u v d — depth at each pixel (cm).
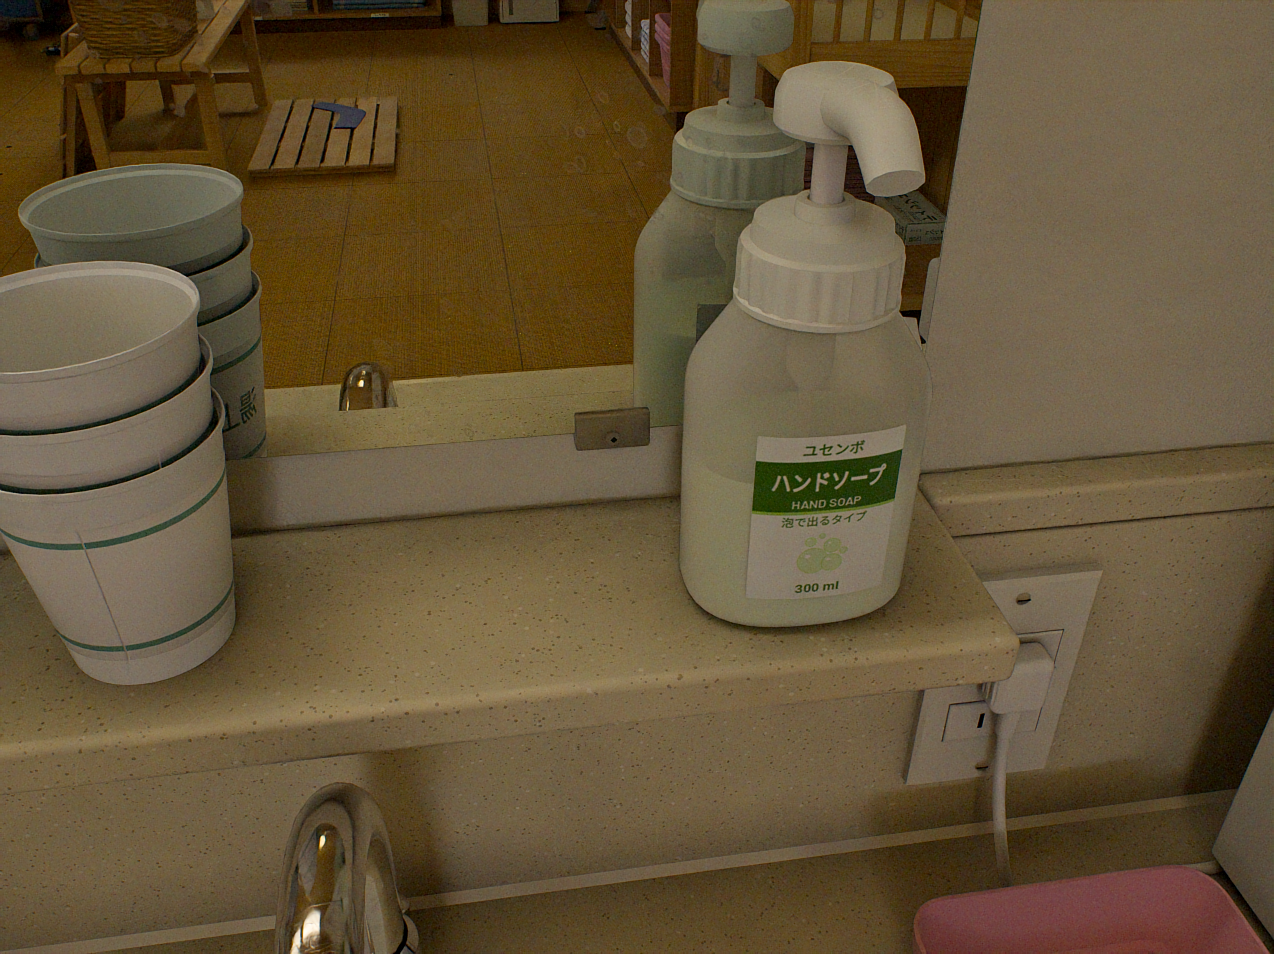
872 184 27.3
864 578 37.0
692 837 53.2
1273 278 44.1
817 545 35.7
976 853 55.1
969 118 38.5
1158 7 37.5
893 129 27.1
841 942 50.9
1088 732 53.7
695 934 51.2
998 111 38.5
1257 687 53.9
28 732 33.8
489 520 43.2
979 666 37.9
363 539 42.1
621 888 53.3
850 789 53.2
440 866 51.5
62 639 35.2
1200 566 48.8
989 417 45.5
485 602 39.1
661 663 36.5
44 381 28.7
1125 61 38.3
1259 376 46.6
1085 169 40.2
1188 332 44.8
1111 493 45.7
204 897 50.1
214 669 36.2
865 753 52.0
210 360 32.9
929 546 41.9
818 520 35.2
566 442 43.0
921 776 52.4
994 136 39.0
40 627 37.8
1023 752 52.7
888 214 33.3
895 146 27.0
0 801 45.1
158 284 34.1
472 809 49.8
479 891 52.7
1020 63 37.7
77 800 45.8
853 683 37.4
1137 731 54.3
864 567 36.7
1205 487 46.4
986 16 36.7
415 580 40.1
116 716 34.4
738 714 49.2
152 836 47.5
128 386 29.9
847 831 54.9
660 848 53.3
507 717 35.7
